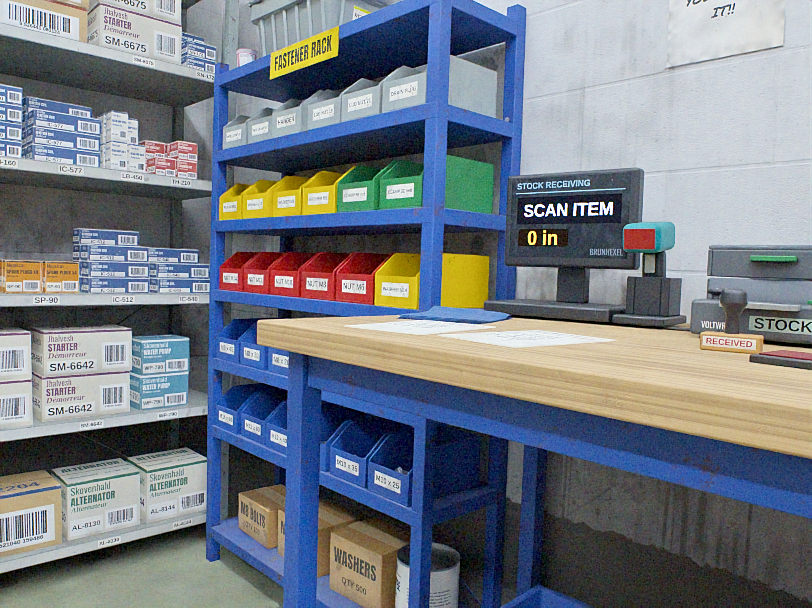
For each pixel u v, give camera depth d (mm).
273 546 1973
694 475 573
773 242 1156
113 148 1975
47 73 2080
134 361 2112
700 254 1252
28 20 1798
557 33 1481
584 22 1429
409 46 1619
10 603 1802
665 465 592
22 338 1832
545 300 1384
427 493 1401
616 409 574
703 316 941
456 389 780
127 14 1964
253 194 1896
